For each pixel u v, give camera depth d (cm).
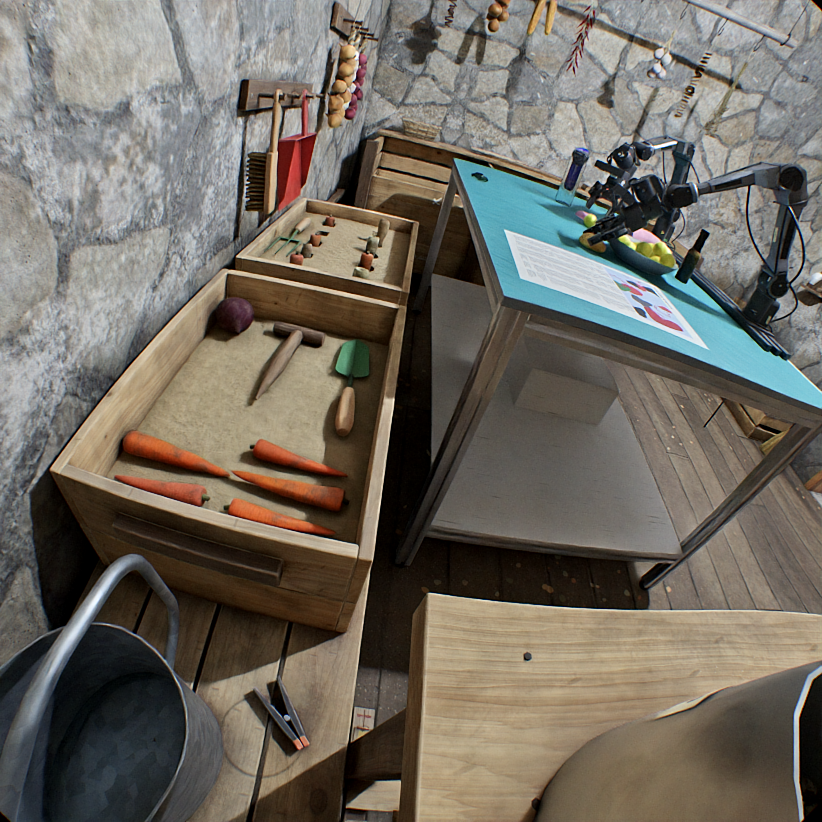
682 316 81.9
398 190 209.2
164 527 45.6
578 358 148.3
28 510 42.1
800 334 219.9
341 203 246.0
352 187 261.5
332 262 111.6
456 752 16.3
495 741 16.9
